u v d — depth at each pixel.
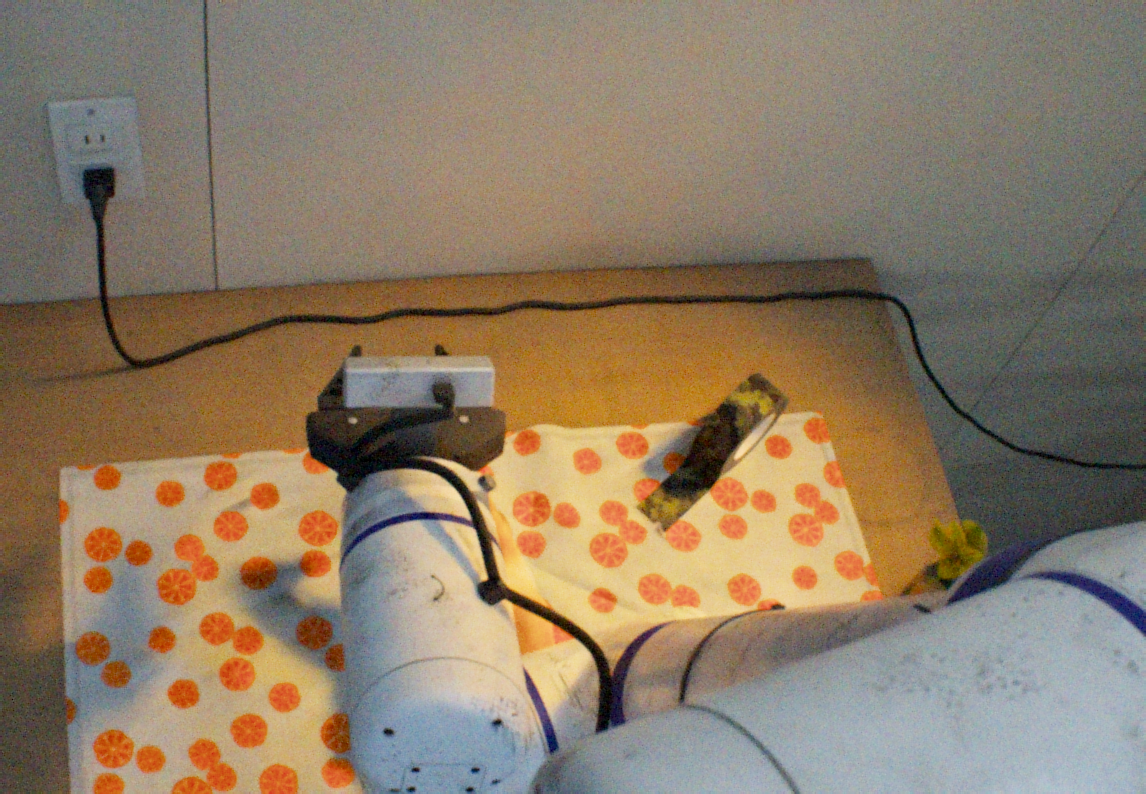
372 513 0.828
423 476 0.845
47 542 1.100
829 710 0.316
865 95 1.175
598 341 1.288
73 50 0.969
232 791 1.020
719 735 0.314
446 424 0.931
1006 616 0.344
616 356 1.283
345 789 1.036
